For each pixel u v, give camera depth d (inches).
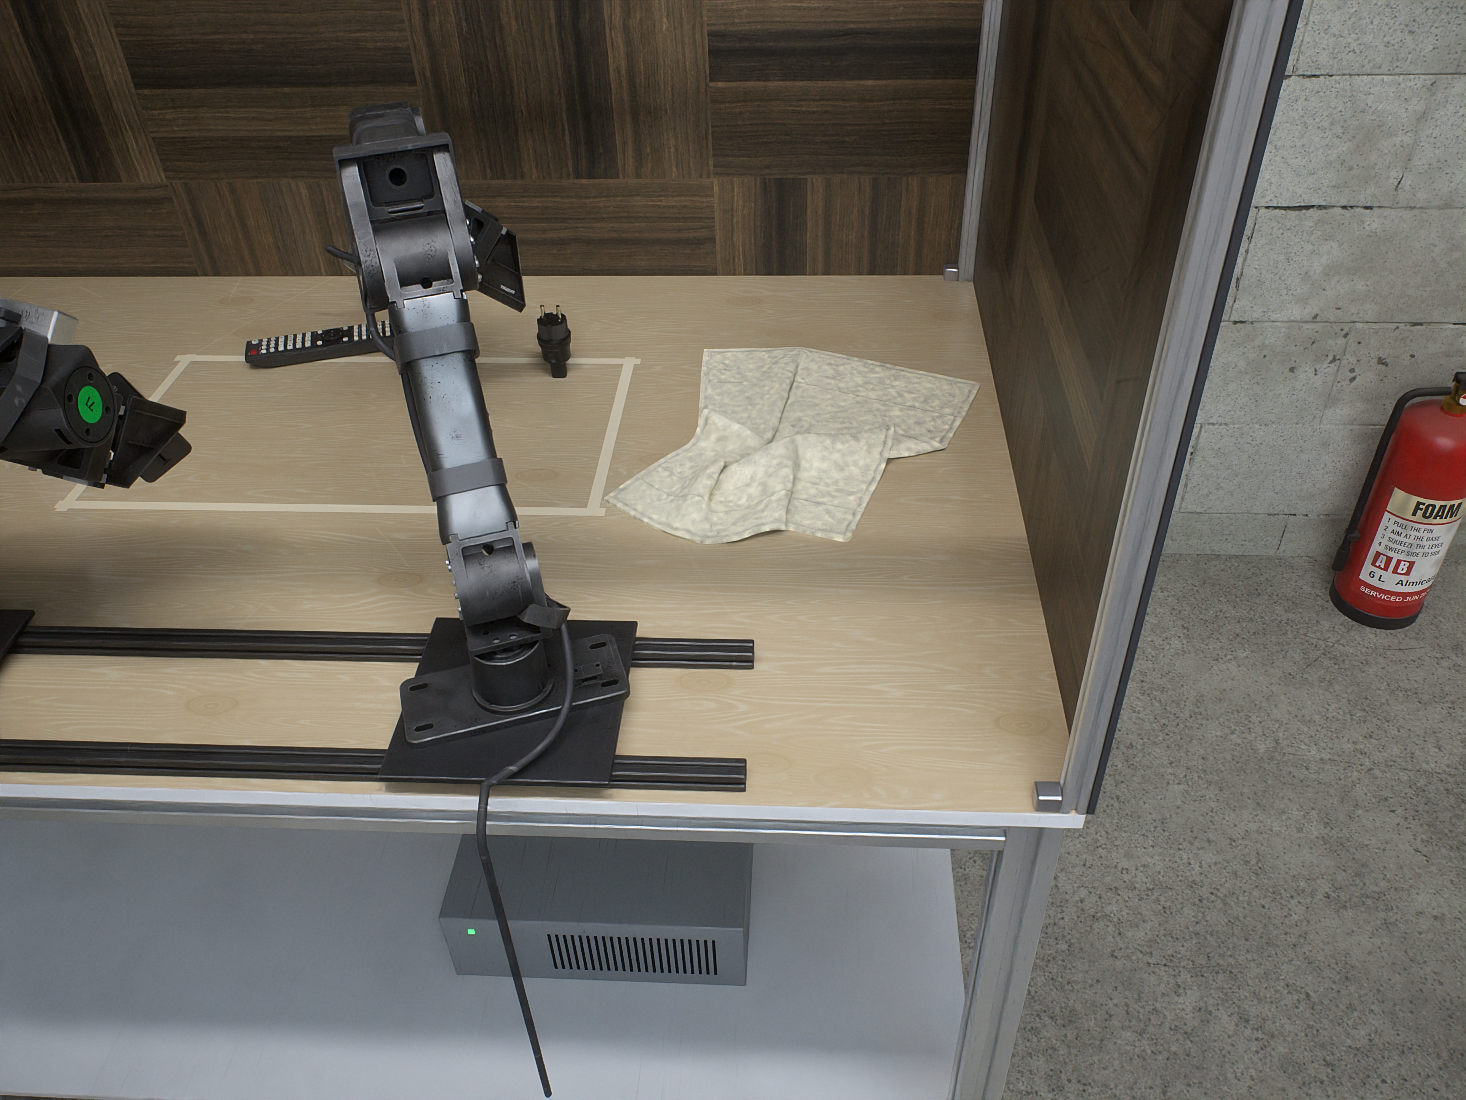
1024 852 38.59
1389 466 86.63
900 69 57.90
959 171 60.92
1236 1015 68.87
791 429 53.19
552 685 39.28
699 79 58.80
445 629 42.45
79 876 67.89
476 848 62.20
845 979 61.38
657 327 61.17
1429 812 79.46
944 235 63.17
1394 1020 68.33
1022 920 41.18
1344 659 90.67
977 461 51.12
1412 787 81.11
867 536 47.40
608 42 57.94
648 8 56.83
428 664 41.10
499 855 61.81
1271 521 98.16
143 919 65.54
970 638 42.70
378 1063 58.70
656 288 64.53
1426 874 75.76
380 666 42.58
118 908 66.15
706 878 60.31
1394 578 90.00
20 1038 60.34
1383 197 80.44
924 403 54.49
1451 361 87.81
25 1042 60.16
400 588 45.86
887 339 59.45
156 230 65.82
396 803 38.29
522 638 37.64
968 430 52.97
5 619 43.64
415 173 37.37
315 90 60.33
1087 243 37.36
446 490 36.33
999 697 40.44
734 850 61.58
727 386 56.19
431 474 36.44
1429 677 88.94
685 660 41.84
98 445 33.36
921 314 61.33
